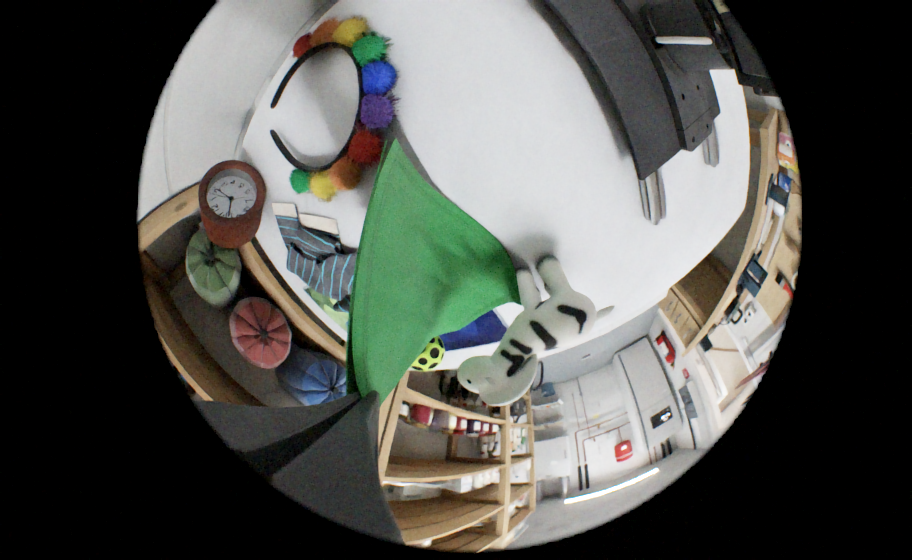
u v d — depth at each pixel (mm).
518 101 123
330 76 113
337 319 267
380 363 66
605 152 132
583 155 135
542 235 168
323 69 109
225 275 153
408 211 116
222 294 138
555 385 2366
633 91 85
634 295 202
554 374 2124
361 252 70
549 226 164
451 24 97
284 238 195
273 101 104
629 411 1081
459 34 101
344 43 87
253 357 143
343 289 216
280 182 161
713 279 491
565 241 170
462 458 561
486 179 150
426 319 128
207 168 115
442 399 833
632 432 777
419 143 141
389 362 72
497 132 134
